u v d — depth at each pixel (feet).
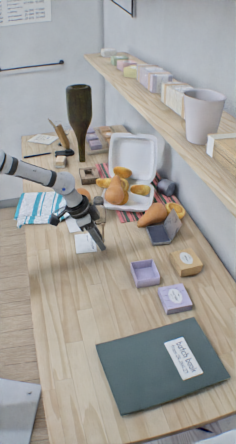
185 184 4.225
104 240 3.603
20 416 4.448
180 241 3.760
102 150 5.513
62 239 3.801
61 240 3.787
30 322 5.962
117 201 4.062
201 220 3.929
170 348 2.604
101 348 2.616
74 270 3.411
